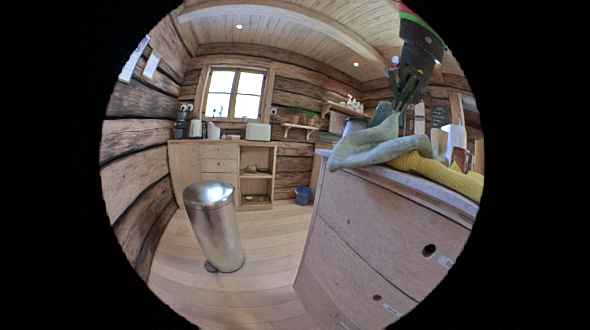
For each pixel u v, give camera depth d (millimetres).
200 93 1054
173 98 844
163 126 762
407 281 60
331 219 280
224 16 473
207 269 494
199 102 1090
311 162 1835
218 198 501
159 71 436
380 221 159
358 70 1492
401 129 1295
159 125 687
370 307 83
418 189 99
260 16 605
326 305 209
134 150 367
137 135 381
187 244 651
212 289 364
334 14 513
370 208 183
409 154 129
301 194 1606
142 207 397
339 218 254
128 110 207
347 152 232
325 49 1171
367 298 109
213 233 473
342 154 221
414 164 120
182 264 433
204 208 436
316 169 1733
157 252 357
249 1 317
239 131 1366
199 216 432
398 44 548
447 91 423
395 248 117
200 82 1012
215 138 1104
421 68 82
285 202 1725
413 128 1107
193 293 244
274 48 1227
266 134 1279
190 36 520
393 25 318
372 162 166
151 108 500
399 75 144
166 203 804
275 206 1592
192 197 448
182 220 899
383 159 156
